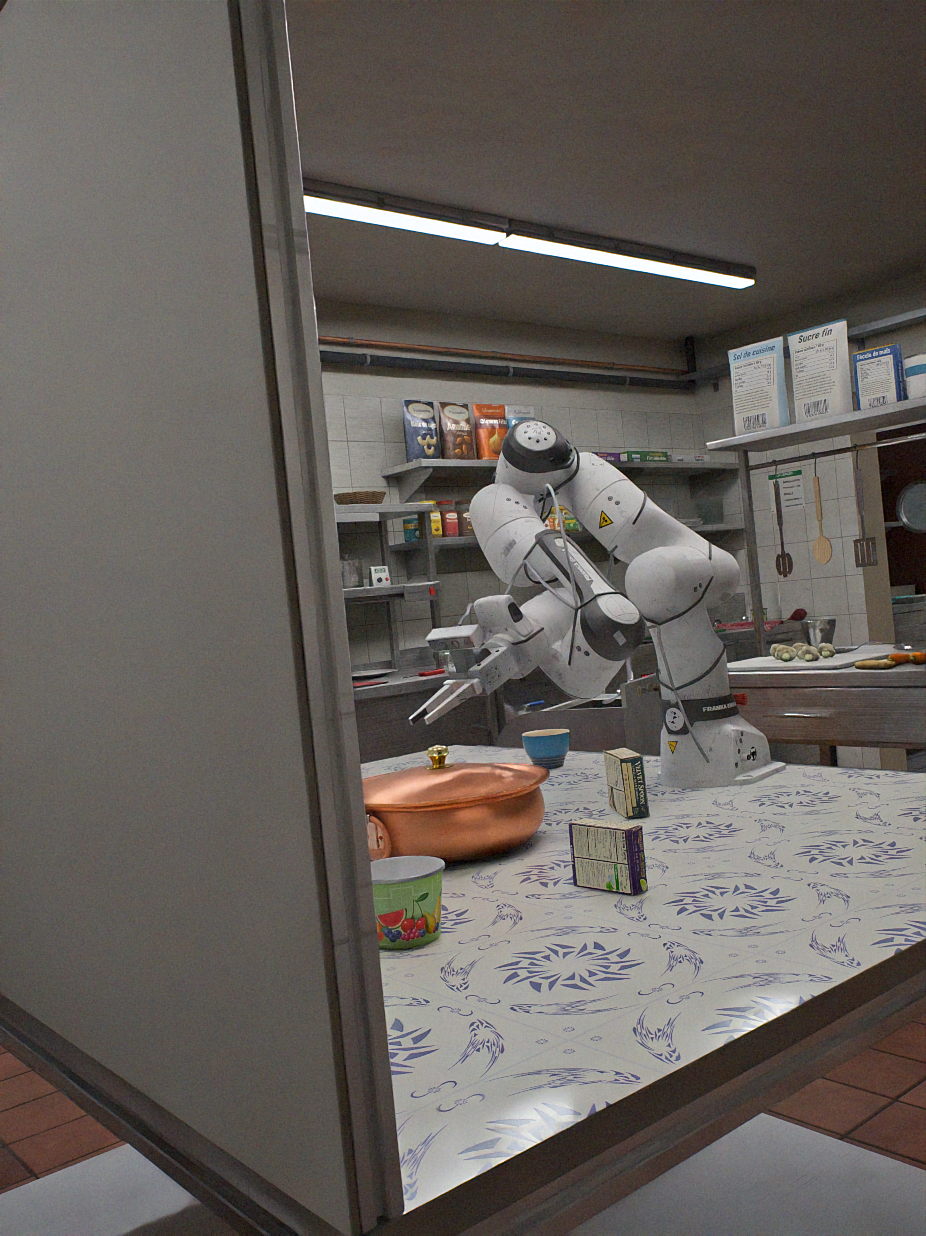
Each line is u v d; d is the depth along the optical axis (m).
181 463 0.659
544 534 1.717
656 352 6.196
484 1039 0.830
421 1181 0.634
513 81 2.945
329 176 3.459
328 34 2.615
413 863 1.150
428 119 3.124
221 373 0.611
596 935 1.053
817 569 5.872
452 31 2.657
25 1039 1.079
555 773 2.030
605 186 3.779
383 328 4.982
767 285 5.288
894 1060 2.579
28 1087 2.920
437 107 3.054
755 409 3.347
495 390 5.399
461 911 1.181
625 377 5.851
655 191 3.874
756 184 3.904
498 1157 0.652
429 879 1.076
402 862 1.152
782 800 1.591
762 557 6.130
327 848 0.583
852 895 1.100
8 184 0.849
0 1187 2.394
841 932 0.992
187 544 0.662
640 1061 0.765
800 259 4.901
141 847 0.756
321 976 0.582
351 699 0.597
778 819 1.471
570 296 5.137
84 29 0.715
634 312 5.556
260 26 0.591
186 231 0.629
